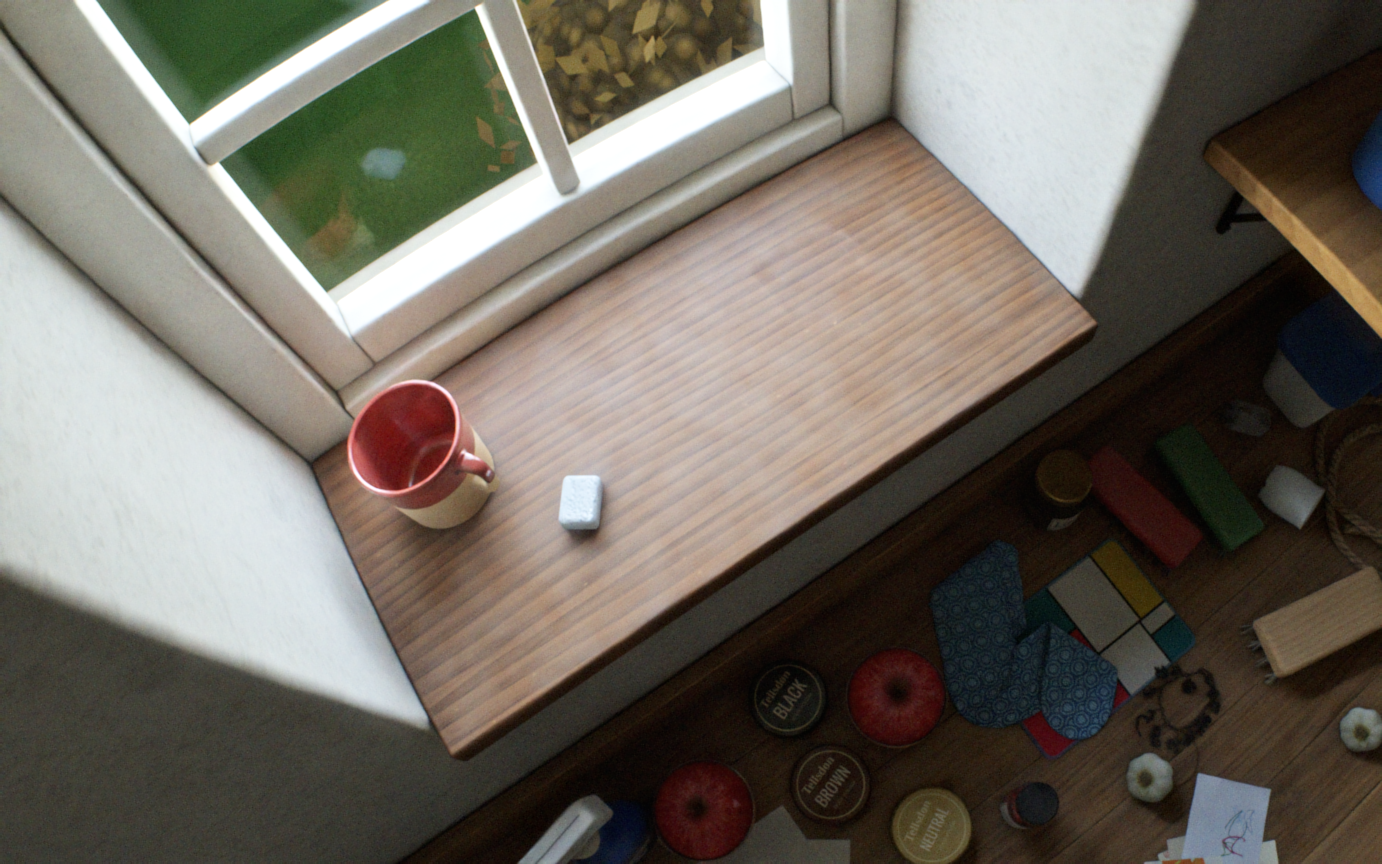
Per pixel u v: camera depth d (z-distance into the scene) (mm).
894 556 915
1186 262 784
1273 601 933
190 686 350
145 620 311
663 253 712
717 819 776
